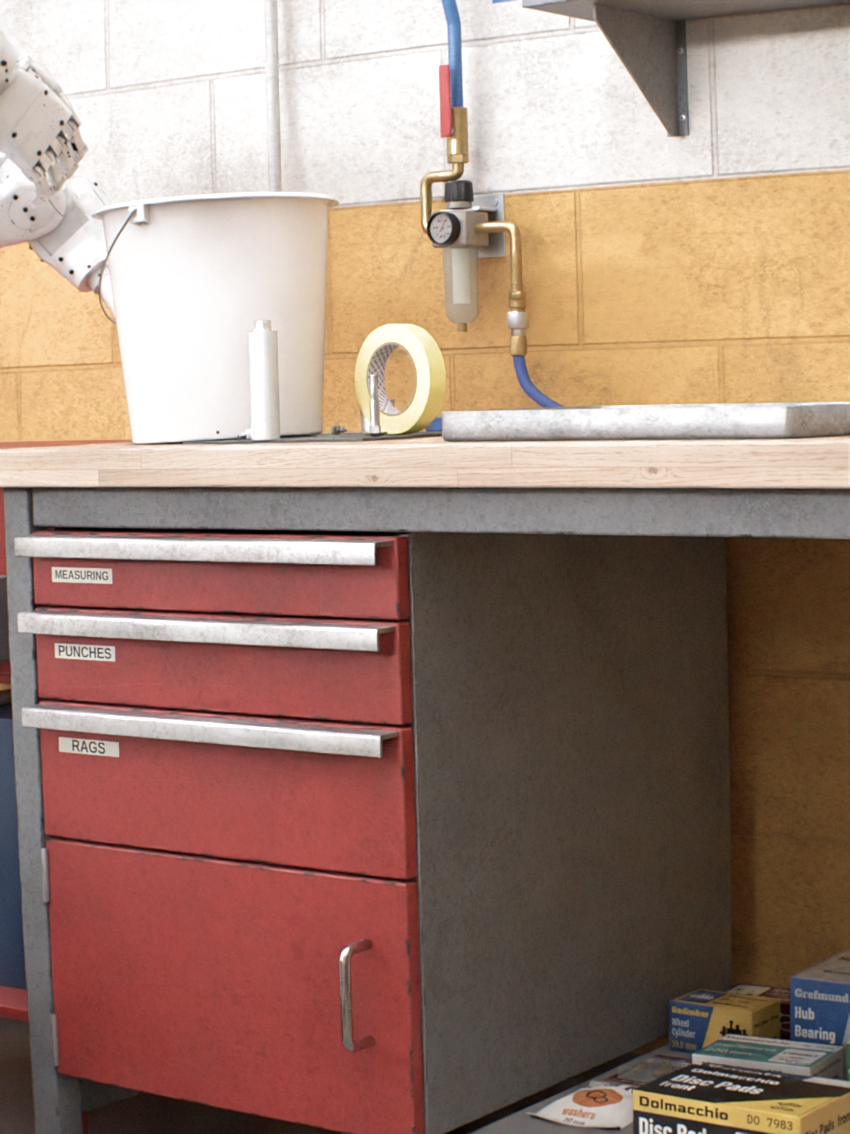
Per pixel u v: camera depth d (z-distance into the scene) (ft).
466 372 10.533
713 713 9.532
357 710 7.998
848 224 9.434
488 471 7.512
